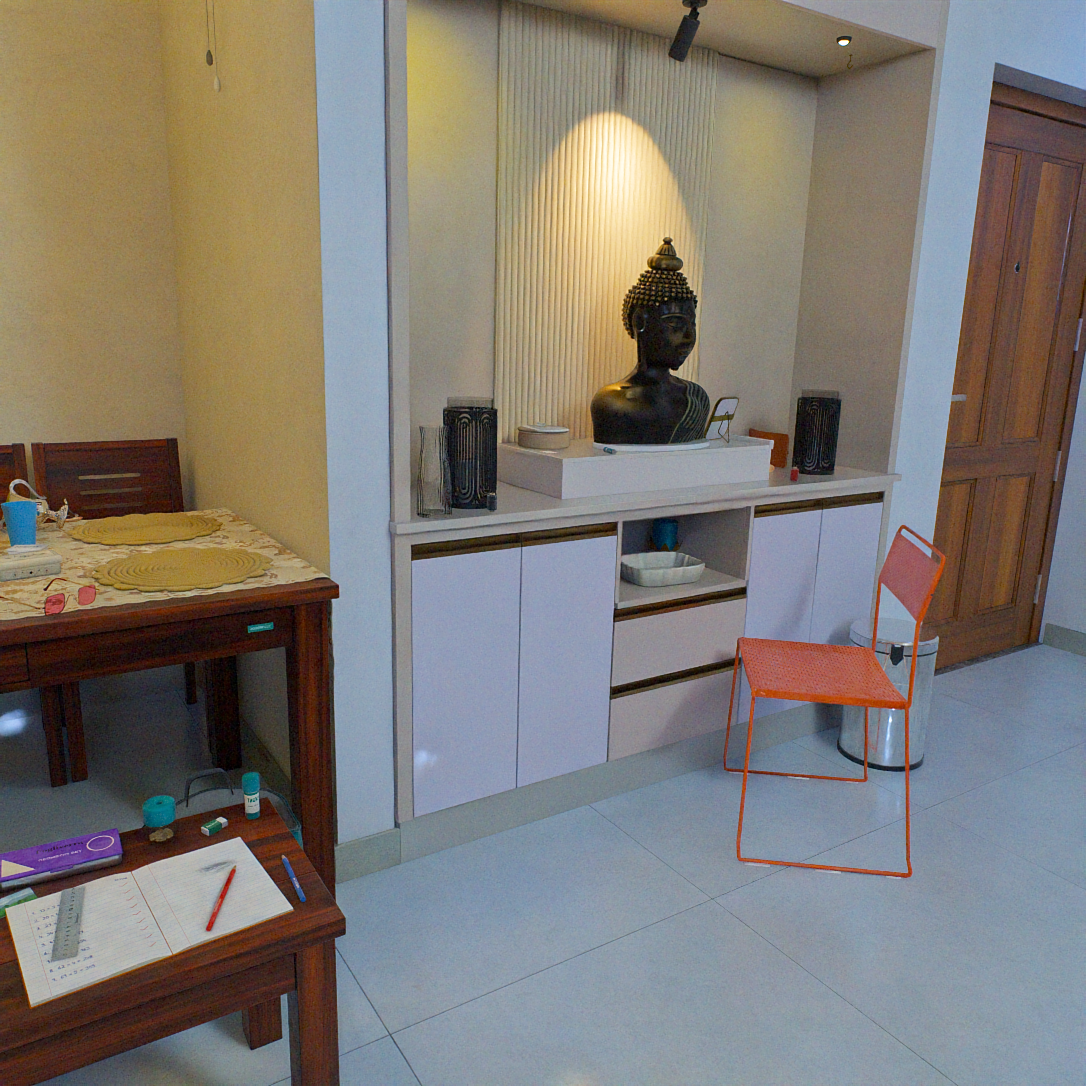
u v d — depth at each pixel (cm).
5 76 256.4
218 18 221.0
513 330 250.4
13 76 257.4
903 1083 157.9
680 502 239.0
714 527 270.6
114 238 279.4
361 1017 169.7
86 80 266.9
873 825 241.2
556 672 231.1
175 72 262.8
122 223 279.7
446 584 208.1
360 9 173.4
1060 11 288.7
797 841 232.6
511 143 238.4
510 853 224.0
